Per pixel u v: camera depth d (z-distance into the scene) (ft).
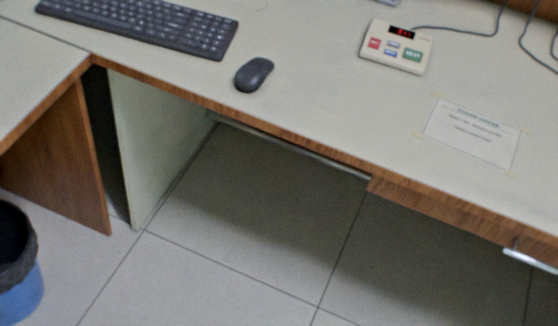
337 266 6.151
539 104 4.331
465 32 4.753
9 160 5.714
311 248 6.250
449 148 3.952
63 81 3.948
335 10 4.759
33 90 3.850
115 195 6.384
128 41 4.248
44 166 5.509
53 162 5.381
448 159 3.889
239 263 6.041
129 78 4.642
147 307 5.635
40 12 4.301
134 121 5.028
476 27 4.833
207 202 6.463
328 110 4.044
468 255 6.421
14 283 4.806
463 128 4.083
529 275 6.350
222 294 5.807
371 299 5.958
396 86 4.276
